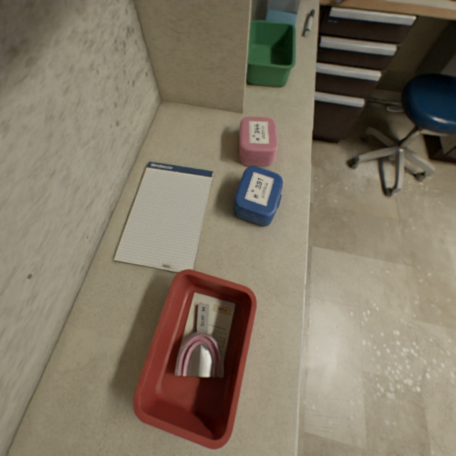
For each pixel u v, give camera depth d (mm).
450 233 1412
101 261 391
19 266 265
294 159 481
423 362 1135
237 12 369
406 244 1381
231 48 417
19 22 225
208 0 364
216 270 387
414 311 1229
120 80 387
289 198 443
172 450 294
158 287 374
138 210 421
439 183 1559
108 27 341
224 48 419
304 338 1172
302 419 1039
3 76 219
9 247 251
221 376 311
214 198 442
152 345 291
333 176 1573
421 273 1311
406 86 1223
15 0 218
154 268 387
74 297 364
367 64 1154
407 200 1504
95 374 325
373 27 1028
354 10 972
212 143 496
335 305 1237
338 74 1191
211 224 420
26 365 299
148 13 398
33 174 263
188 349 329
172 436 299
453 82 1207
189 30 406
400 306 1238
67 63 283
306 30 650
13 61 226
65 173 307
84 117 323
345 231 1411
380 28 1026
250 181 402
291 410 311
